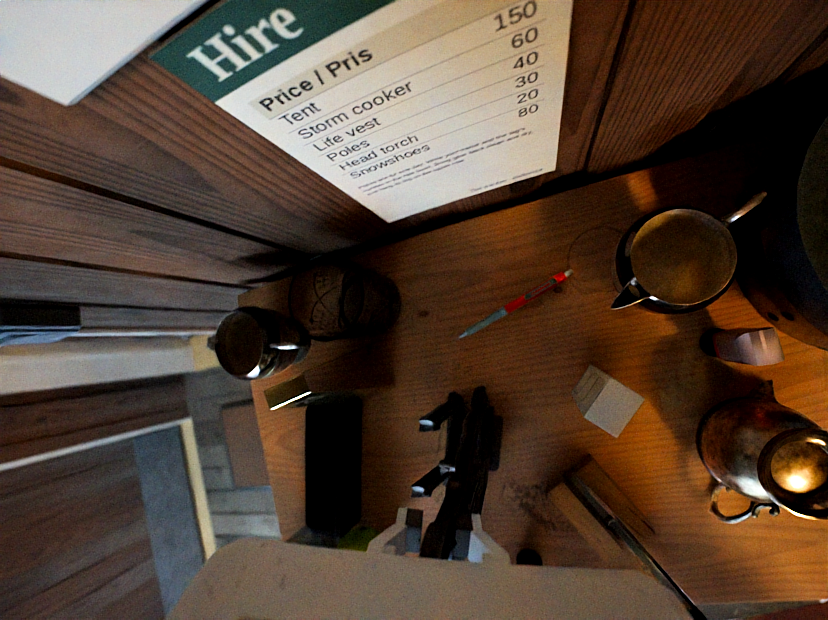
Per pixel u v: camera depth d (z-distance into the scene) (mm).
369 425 409
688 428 306
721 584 293
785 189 216
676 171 312
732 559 291
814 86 244
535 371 352
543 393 349
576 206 342
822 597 267
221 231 304
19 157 168
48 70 104
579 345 339
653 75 205
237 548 139
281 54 136
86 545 1270
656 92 224
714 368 300
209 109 166
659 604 122
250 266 412
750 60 210
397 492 397
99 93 140
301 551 142
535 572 139
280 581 126
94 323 511
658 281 305
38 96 134
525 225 357
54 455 1228
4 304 343
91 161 185
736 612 1001
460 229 379
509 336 361
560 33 153
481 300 371
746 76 227
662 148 312
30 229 225
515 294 360
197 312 574
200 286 442
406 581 131
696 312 306
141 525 1474
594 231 336
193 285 431
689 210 246
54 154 172
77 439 1277
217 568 128
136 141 174
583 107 236
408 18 132
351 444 387
